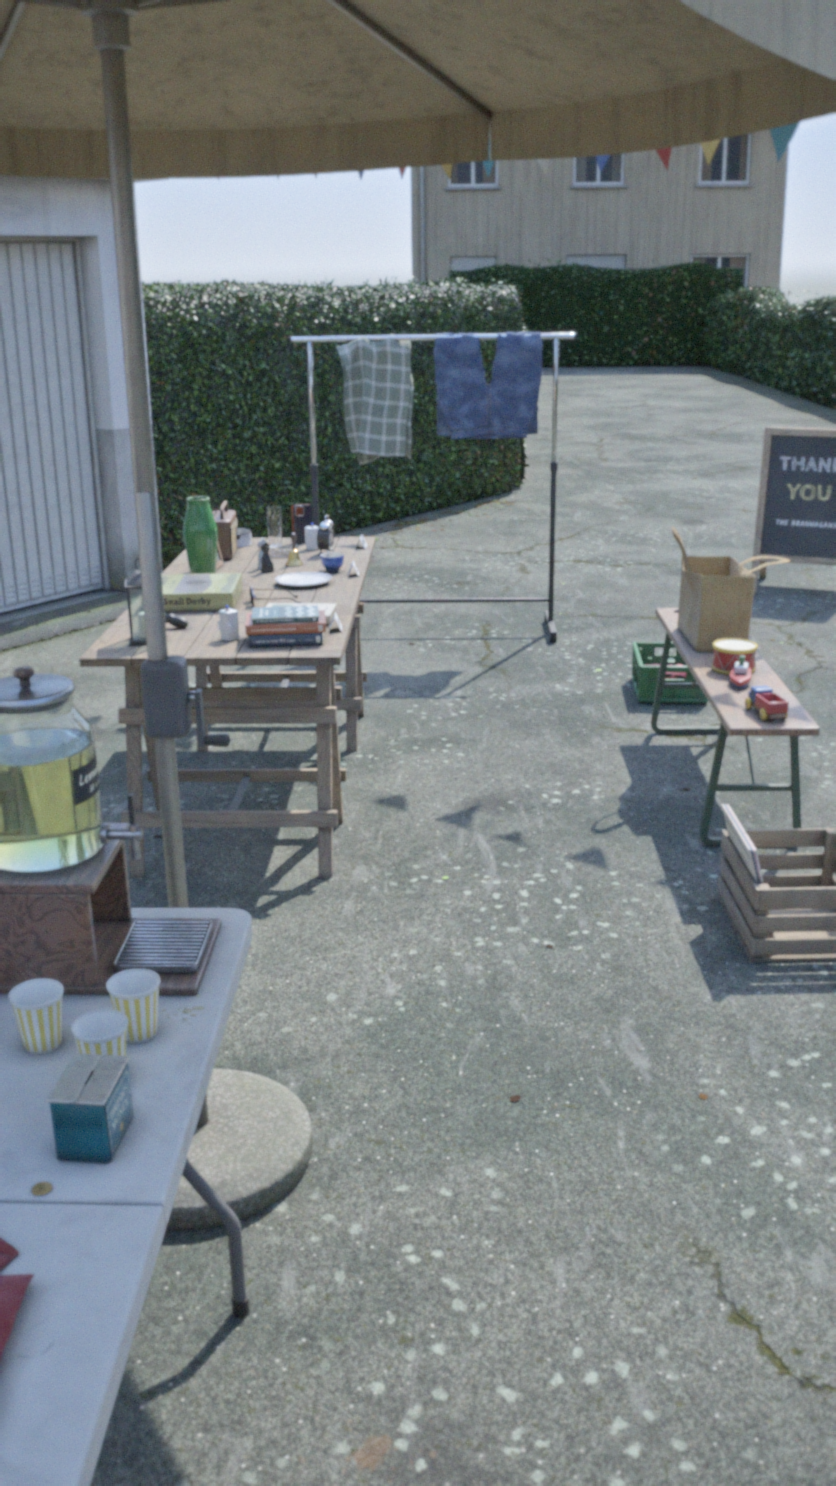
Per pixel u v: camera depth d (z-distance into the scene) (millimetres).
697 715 5444
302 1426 2077
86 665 3699
